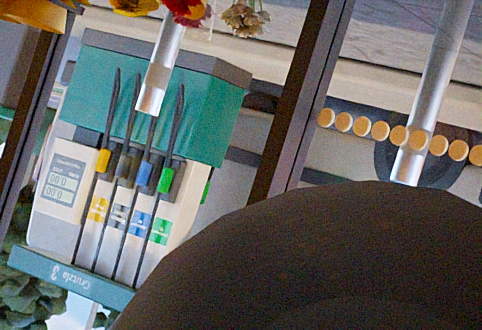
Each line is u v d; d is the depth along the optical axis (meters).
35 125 3.366
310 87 2.870
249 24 2.836
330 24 2.874
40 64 3.345
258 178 2.861
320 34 2.853
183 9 2.772
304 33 2.869
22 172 3.368
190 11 2.777
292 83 2.860
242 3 2.781
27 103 3.343
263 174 2.855
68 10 3.279
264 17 2.844
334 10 2.874
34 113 3.347
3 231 3.364
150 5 3.042
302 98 2.856
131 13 3.009
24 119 3.337
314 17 2.862
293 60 2.872
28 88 3.352
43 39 3.358
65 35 3.375
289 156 2.869
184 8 2.775
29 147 3.367
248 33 2.836
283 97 2.867
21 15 3.178
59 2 3.183
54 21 3.201
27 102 3.344
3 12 3.282
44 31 3.362
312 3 2.874
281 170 2.857
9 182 3.341
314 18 2.862
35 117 3.359
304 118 2.880
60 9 3.214
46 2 3.187
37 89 3.342
